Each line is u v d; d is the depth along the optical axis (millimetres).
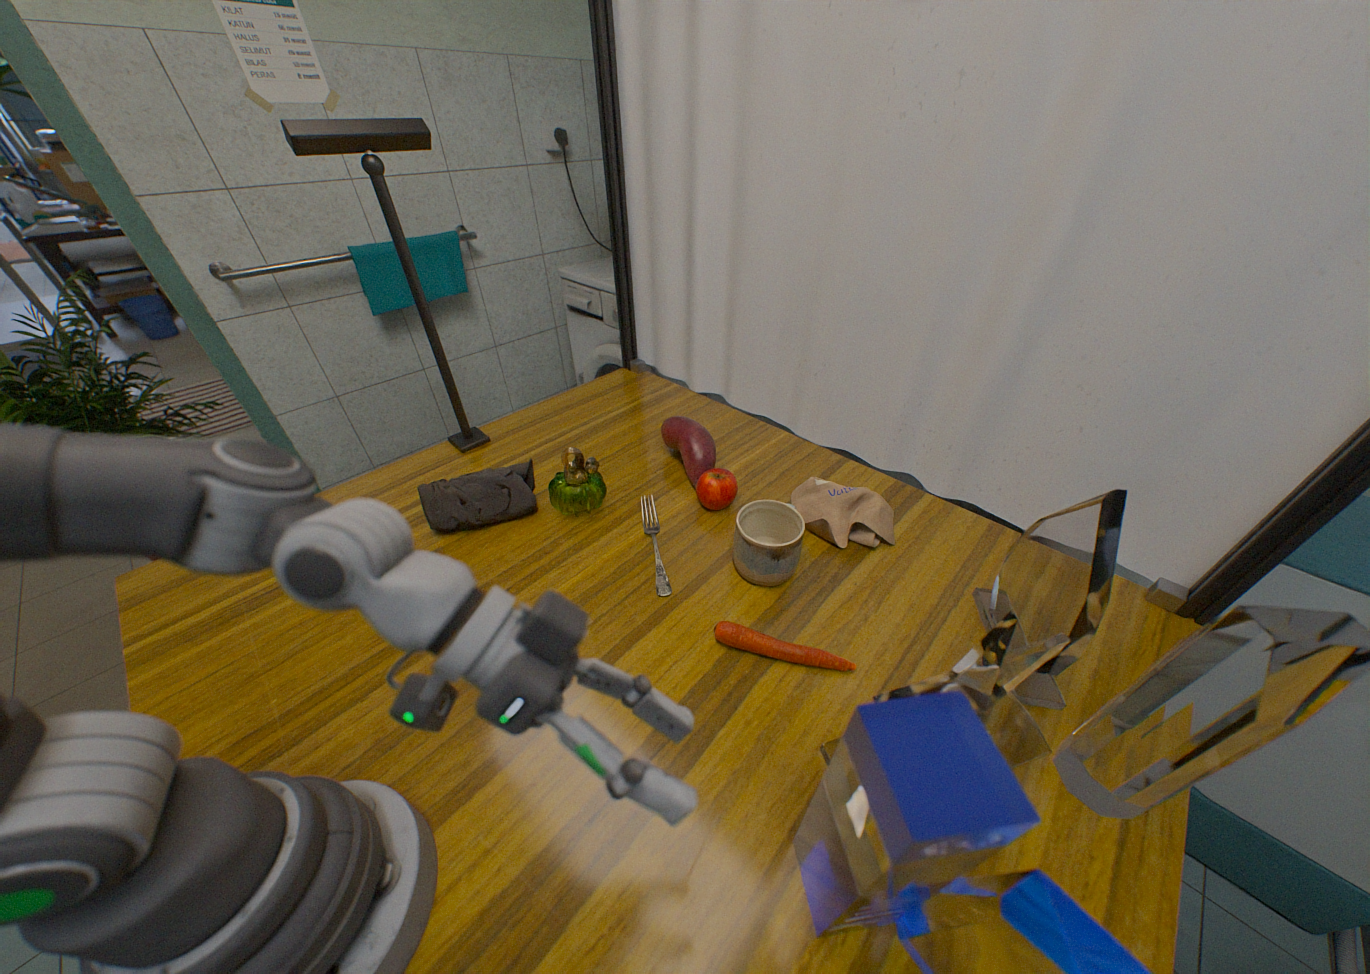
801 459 873
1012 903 255
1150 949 362
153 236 966
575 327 1538
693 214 871
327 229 1164
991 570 660
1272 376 489
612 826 426
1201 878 1076
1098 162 493
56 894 198
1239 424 521
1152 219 492
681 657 557
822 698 517
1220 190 451
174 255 1002
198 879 241
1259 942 993
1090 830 421
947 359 702
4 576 1801
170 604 621
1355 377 449
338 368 1307
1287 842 939
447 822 429
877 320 738
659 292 1037
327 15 1014
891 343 739
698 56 730
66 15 801
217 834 254
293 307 1181
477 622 209
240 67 959
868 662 551
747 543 601
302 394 1272
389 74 1126
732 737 486
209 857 247
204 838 249
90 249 3376
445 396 1560
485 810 436
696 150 806
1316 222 424
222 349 1114
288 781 320
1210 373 515
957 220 602
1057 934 239
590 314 1598
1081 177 505
